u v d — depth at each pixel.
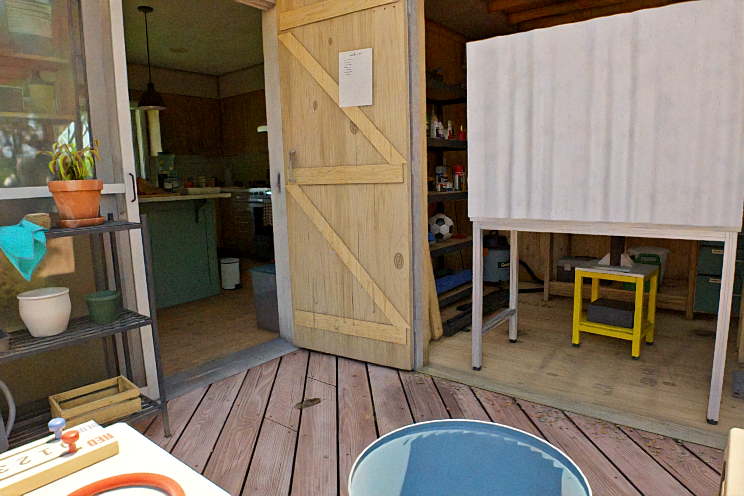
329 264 2.613
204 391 2.296
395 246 2.371
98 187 1.677
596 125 1.915
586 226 2.025
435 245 3.481
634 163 1.846
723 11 1.597
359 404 2.131
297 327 2.814
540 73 2.022
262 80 5.792
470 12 3.586
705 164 1.693
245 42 4.844
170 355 2.787
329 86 2.432
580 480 0.811
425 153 2.386
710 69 1.646
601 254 3.981
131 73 5.436
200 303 3.978
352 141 2.415
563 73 1.962
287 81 2.583
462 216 4.445
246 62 5.682
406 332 2.411
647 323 2.647
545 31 1.987
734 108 1.620
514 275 2.778
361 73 2.319
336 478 1.600
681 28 1.677
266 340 3.017
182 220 3.949
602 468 1.593
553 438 1.796
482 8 3.568
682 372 2.323
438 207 4.061
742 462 0.638
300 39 2.495
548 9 3.733
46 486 0.478
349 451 1.761
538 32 1.997
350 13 2.310
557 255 4.216
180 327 3.327
